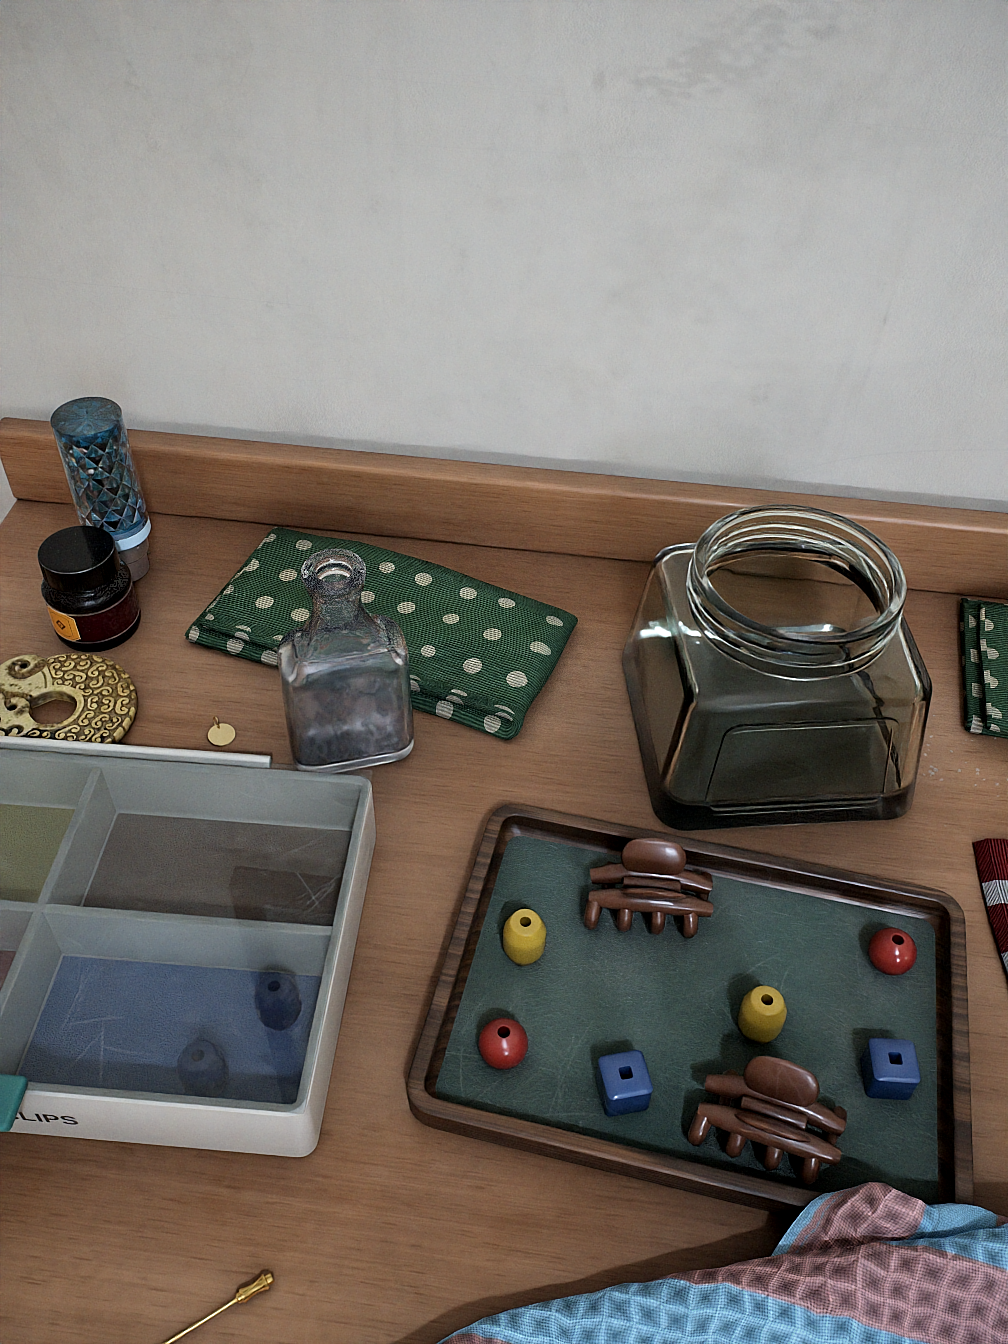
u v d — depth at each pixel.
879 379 0.571
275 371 0.613
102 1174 0.405
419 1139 0.416
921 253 0.526
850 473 0.611
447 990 0.438
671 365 0.581
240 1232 0.393
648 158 0.512
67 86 0.523
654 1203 0.402
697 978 0.455
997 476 0.601
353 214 0.547
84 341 0.615
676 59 0.483
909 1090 0.417
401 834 0.506
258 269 0.573
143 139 0.535
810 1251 0.374
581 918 0.472
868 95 0.483
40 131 0.539
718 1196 0.397
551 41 0.484
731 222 0.527
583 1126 0.414
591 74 0.491
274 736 0.542
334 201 0.544
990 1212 0.382
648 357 0.579
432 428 0.625
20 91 0.527
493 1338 0.360
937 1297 0.355
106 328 0.608
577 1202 0.402
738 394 0.587
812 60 0.476
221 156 0.536
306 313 0.587
